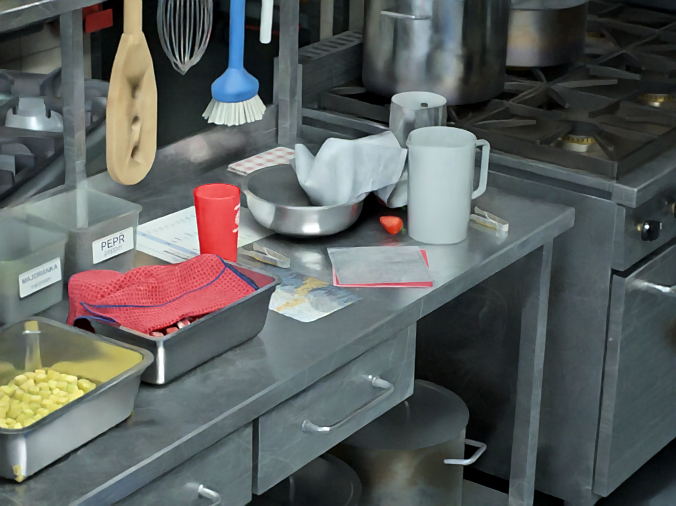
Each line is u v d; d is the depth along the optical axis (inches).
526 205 145.53
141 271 119.32
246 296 117.61
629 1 199.49
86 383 111.25
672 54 185.60
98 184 139.25
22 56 225.61
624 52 177.34
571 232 151.11
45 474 103.65
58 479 103.18
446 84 158.24
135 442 107.45
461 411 148.64
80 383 111.50
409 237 138.49
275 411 116.28
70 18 130.44
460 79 158.34
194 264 122.37
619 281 150.19
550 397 157.29
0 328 112.04
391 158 137.76
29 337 113.45
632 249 150.23
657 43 183.81
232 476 113.94
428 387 152.60
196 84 288.18
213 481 112.30
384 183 136.34
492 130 161.51
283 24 153.30
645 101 168.04
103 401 106.38
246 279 122.07
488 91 160.49
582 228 150.40
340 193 140.91
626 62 178.22
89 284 118.39
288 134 156.57
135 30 133.74
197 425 109.63
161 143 261.69
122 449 106.62
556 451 158.64
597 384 154.15
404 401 147.10
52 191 135.19
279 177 142.19
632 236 149.80
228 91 144.76
